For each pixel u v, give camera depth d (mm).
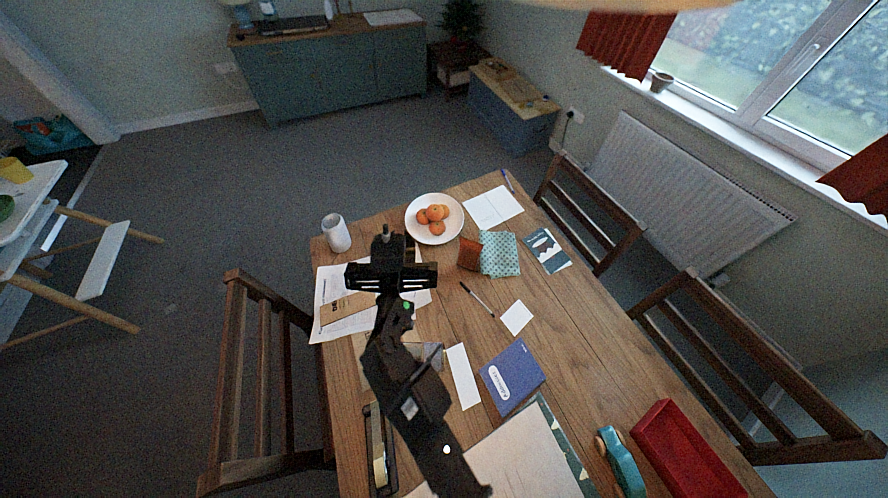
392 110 2845
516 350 776
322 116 2699
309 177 2134
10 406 1148
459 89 3015
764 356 699
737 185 1337
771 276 1368
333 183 2106
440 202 1119
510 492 590
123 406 1169
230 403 574
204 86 2418
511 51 2732
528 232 1067
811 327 1285
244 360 1305
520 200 1178
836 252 1156
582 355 787
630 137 1739
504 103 2356
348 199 2008
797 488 833
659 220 1711
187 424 1142
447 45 3053
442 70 3018
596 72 1947
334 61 2359
